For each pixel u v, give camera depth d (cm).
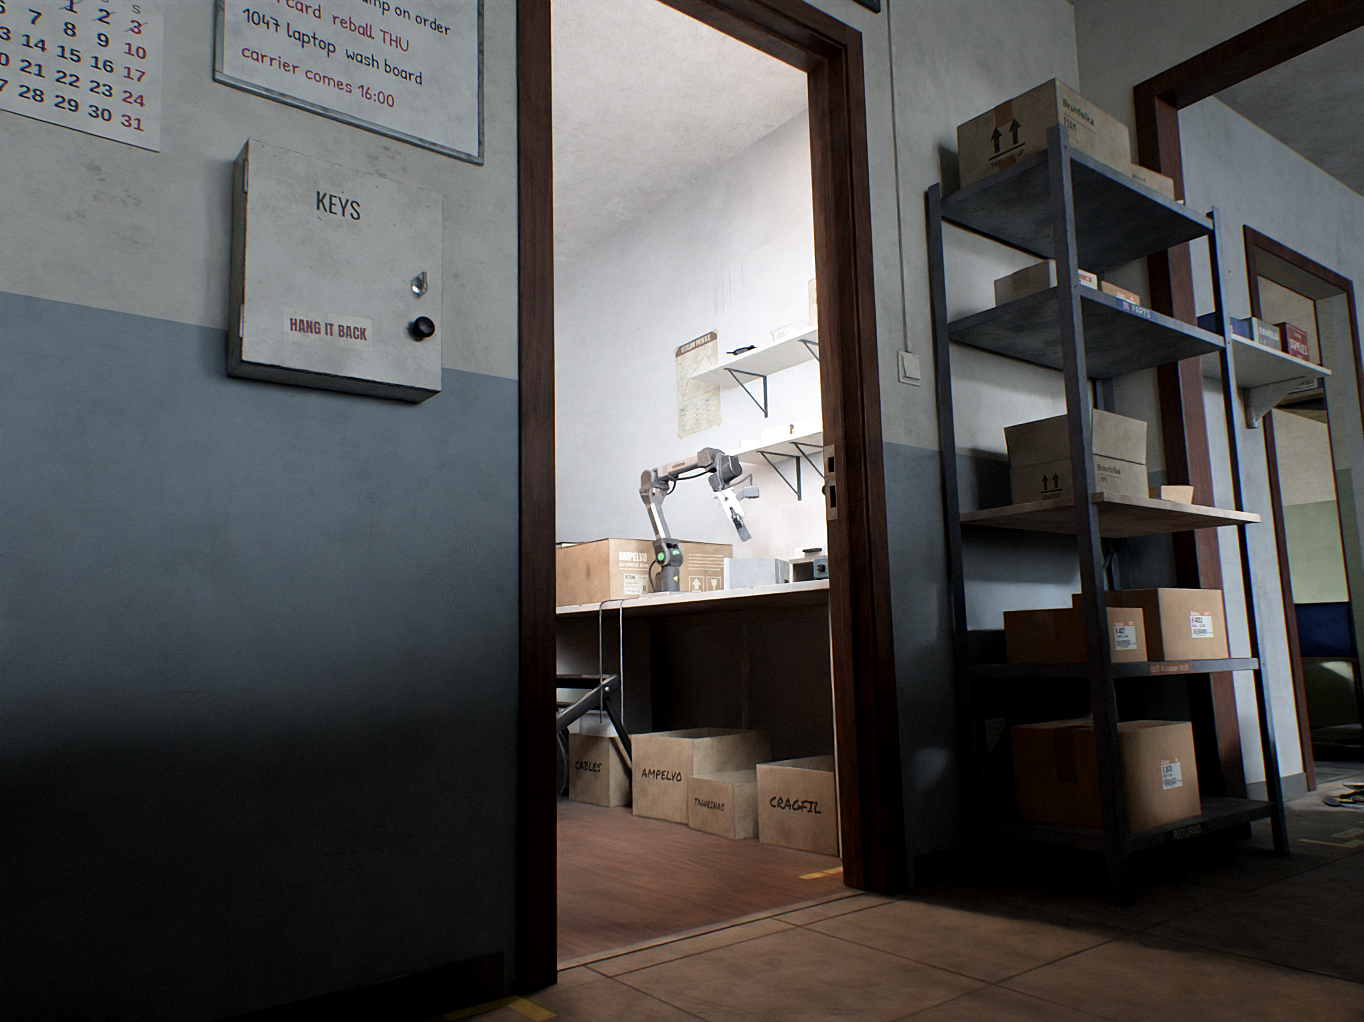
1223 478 350.5
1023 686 261.3
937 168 266.9
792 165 386.8
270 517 148.2
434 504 164.6
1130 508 229.4
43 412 132.4
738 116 387.0
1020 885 225.7
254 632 144.8
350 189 153.4
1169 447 287.9
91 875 129.2
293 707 146.8
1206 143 376.5
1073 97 244.9
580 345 508.4
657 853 270.1
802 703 362.5
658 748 326.9
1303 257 419.8
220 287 148.1
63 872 127.5
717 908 211.1
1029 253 290.3
